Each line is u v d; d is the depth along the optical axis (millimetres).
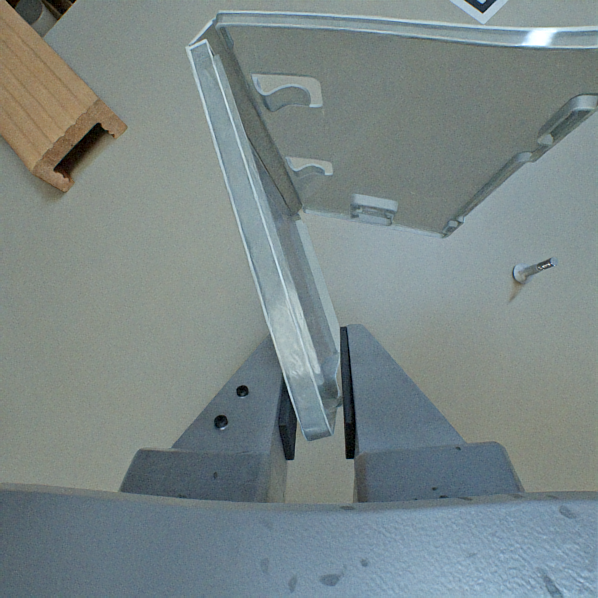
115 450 403
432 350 363
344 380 76
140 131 449
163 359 406
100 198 446
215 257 410
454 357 358
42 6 744
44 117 396
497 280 360
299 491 366
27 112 402
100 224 441
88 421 412
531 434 336
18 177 475
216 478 51
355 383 71
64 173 443
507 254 361
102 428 408
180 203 425
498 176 121
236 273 404
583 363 335
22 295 449
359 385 71
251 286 400
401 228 230
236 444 60
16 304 449
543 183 362
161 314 412
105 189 446
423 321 368
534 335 347
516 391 344
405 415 62
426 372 361
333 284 386
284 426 68
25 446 423
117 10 484
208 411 68
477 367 353
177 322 408
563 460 328
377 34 70
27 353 437
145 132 447
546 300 349
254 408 68
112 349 417
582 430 328
